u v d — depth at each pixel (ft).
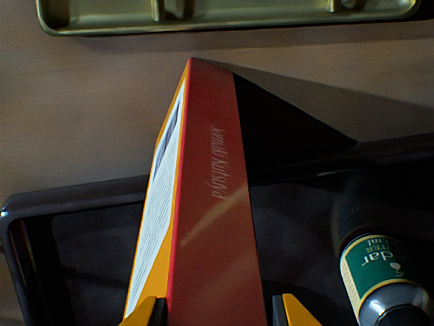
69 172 1.155
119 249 1.180
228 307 0.478
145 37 1.076
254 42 1.079
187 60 1.089
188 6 1.049
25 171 1.154
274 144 1.138
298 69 1.094
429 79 1.100
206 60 1.089
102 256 1.185
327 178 1.135
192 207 0.599
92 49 1.082
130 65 1.091
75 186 1.143
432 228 1.168
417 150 1.070
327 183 1.138
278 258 1.187
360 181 1.137
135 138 1.134
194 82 0.955
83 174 1.156
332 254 1.185
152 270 0.588
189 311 0.456
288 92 1.107
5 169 1.153
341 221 1.163
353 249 1.144
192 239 0.547
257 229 1.167
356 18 1.027
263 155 1.145
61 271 1.195
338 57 1.088
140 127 1.127
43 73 1.095
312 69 1.094
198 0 1.046
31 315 1.169
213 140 0.772
